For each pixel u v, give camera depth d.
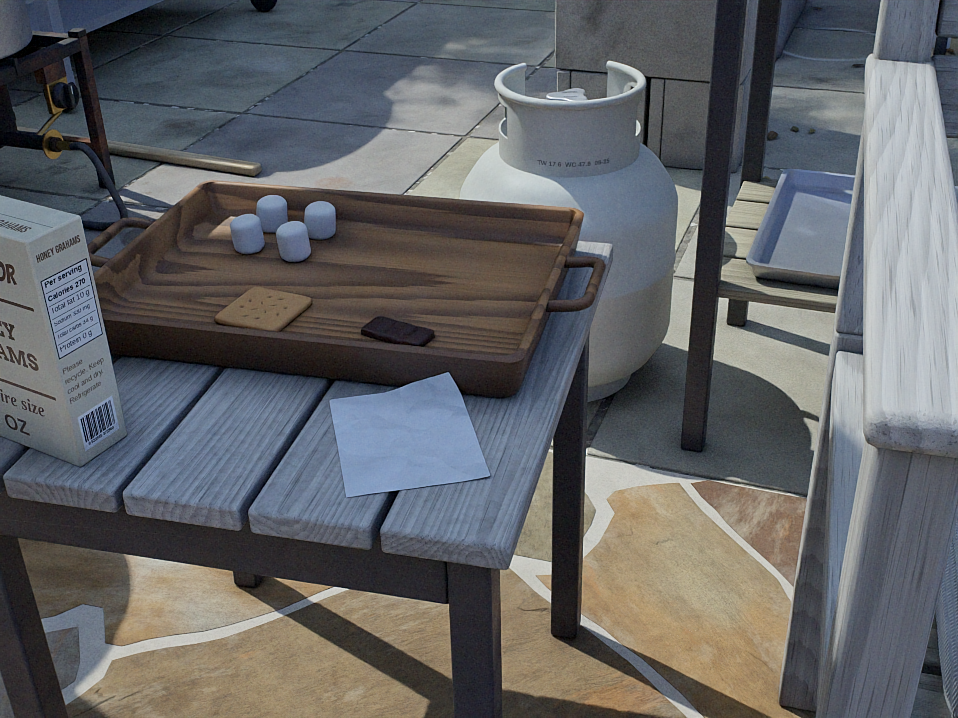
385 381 0.871
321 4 3.783
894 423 0.474
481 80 3.045
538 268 1.026
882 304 0.551
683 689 1.220
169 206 2.368
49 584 1.385
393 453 0.801
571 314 0.969
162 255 1.055
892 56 0.884
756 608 1.321
